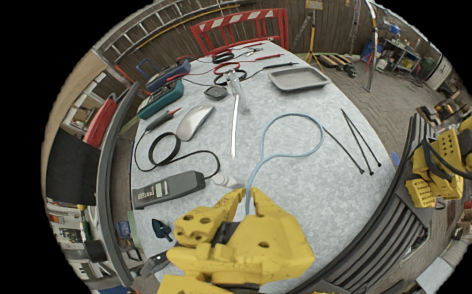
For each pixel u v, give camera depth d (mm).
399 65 985
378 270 99
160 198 175
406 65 873
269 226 54
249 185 121
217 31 783
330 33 916
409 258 546
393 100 1028
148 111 259
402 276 465
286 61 266
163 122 257
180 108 244
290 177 182
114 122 225
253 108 225
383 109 1012
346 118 192
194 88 282
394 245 102
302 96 219
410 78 1071
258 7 471
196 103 257
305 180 178
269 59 279
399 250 96
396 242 103
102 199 158
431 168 66
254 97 233
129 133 1558
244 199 183
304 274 139
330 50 1310
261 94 233
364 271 100
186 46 864
